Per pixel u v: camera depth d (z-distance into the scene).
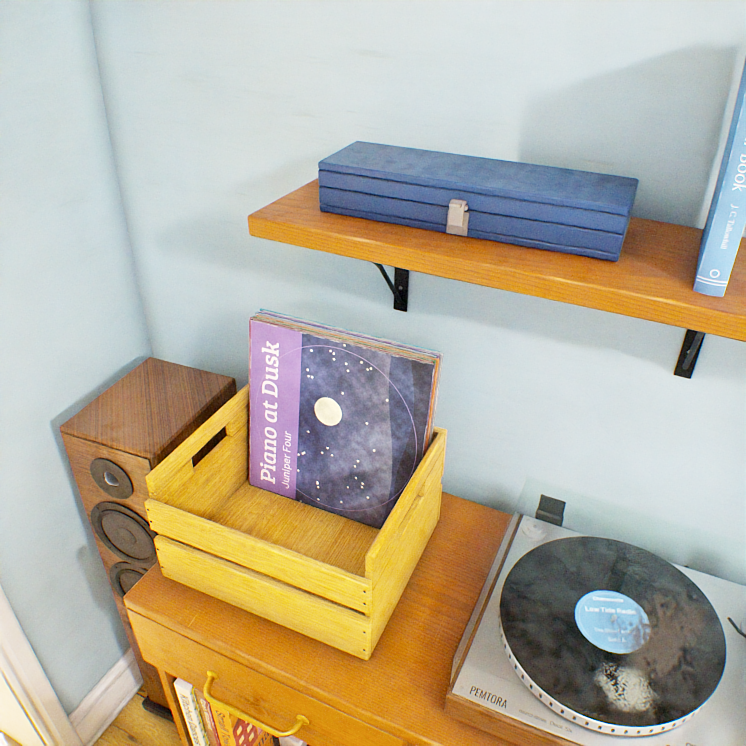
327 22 0.911
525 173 0.798
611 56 0.783
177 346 1.389
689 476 1.020
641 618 0.825
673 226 0.836
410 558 1.024
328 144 1.004
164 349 1.412
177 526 0.956
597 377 1.004
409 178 0.785
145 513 1.165
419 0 0.845
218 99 1.048
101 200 1.205
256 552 0.907
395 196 0.804
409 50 0.883
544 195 0.734
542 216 0.745
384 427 1.032
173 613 0.992
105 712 1.559
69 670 1.433
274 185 1.083
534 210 0.745
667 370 0.951
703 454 0.991
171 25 1.016
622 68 0.784
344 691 0.894
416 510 0.988
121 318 1.326
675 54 0.751
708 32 0.723
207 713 1.190
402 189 0.796
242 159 1.085
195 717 1.205
